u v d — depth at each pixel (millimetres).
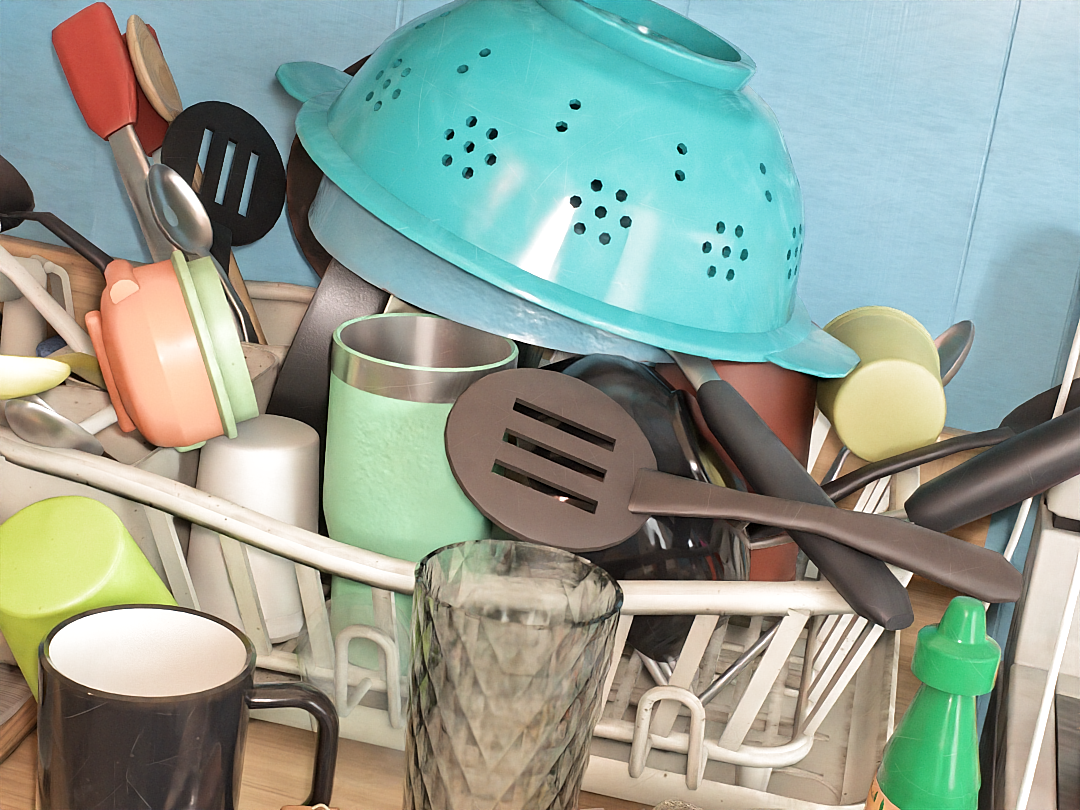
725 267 833
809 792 827
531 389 769
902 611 717
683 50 841
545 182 802
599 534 741
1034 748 649
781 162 877
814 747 870
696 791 794
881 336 927
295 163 1118
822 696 812
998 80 1067
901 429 903
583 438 776
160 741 646
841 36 1085
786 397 921
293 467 832
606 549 767
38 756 672
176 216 1043
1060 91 1059
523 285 795
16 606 707
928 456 892
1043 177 1075
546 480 747
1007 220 1088
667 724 796
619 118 814
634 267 810
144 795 652
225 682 661
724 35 1104
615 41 836
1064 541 1026
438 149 817
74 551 722
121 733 642
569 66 821
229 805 684
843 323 963
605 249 806
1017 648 1035
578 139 806
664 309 820
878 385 898
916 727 634
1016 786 883
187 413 788
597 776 804
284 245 1224
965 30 1065
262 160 1109
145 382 778
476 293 821
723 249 843
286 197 1214
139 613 711
